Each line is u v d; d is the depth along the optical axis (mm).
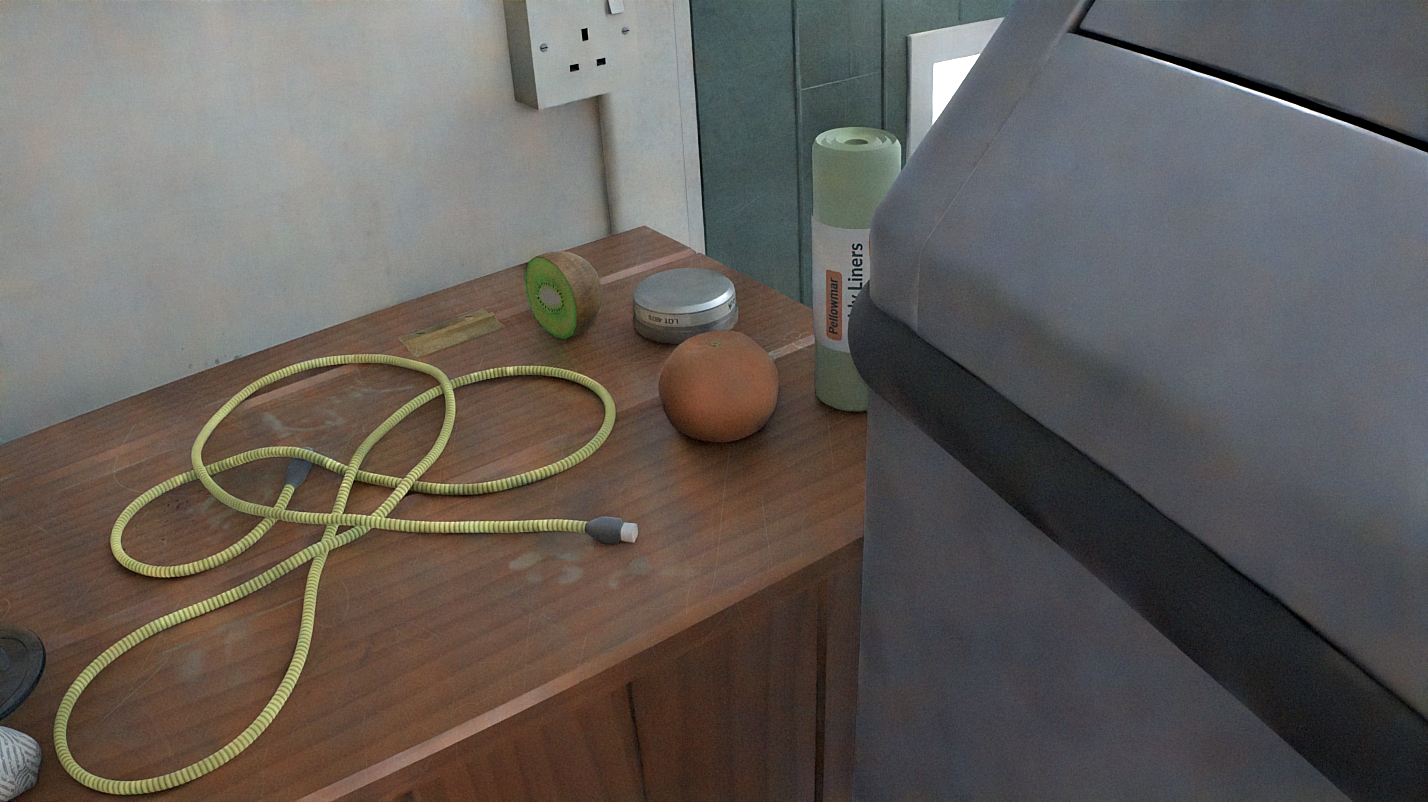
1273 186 222
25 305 627
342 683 434
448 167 770
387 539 521
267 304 729
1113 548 243
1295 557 198
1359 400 190
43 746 400
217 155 669
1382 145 203
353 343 712
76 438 626
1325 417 194
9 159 587
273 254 718
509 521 517
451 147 765
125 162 634
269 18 654
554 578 489
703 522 518
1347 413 191
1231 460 210
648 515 526
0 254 605
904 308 319
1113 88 269
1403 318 188
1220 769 231
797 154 954
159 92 630
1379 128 434
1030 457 269
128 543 527
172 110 639
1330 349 198
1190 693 237
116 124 621
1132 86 264
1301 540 195
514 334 706
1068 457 258
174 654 452
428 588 487
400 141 741
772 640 542
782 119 931
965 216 294
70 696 418
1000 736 326
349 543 520
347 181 730
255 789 384
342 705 423
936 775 375
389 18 700
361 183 736
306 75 684
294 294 739
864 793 444
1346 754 184
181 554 517
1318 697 190
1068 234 264
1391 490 178
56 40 578
